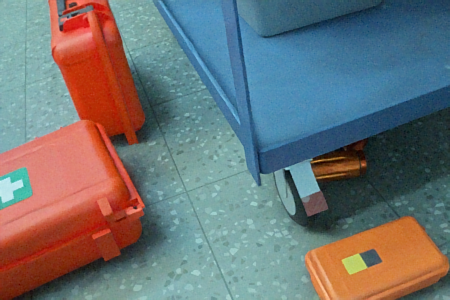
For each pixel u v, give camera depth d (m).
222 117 0.852
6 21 1.378
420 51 0.655
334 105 0.587
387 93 0.591
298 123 0.570
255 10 0.705
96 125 0.720
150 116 0.886
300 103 0.600
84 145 0.667
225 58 0.711
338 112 0.576
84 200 0.582
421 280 0.515
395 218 0.627
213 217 0.676
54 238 0.576
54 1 0.846
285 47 0.712
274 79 0.650
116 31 0.719
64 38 0.712
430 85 0.591
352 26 0.735
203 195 0.712
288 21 0.731
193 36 0.781
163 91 0.945
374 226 0.622
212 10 0.849
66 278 0.627
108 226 0.597
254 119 0.588
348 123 0.524
